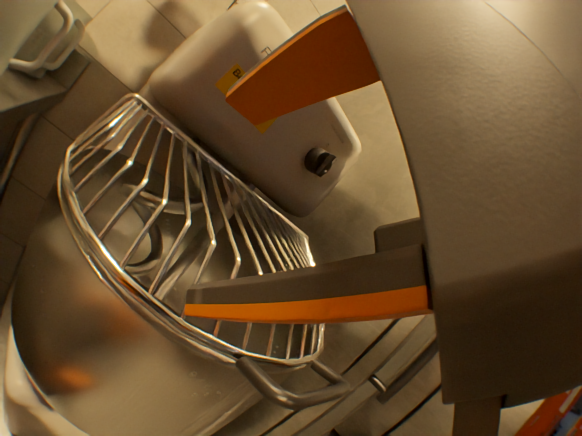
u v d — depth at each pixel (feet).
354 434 4.282
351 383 1.280
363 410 4.547
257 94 0.319
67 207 0.461
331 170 1.369
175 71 0.780
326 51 0.257
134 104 0.683
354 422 4.468
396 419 4.043
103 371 0.428
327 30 0.233
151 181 1.386
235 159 1.080
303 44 0.251
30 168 1.492
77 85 1.488
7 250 1.536
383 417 4.219
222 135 0.978
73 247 0.433
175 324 0.424
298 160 1.221
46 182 1.640
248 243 0.673
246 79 0.298
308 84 0.303
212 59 0.805
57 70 1.274
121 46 1.554
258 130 1.038
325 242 1.903
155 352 0.445
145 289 0.427
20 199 1.512
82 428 0.431
